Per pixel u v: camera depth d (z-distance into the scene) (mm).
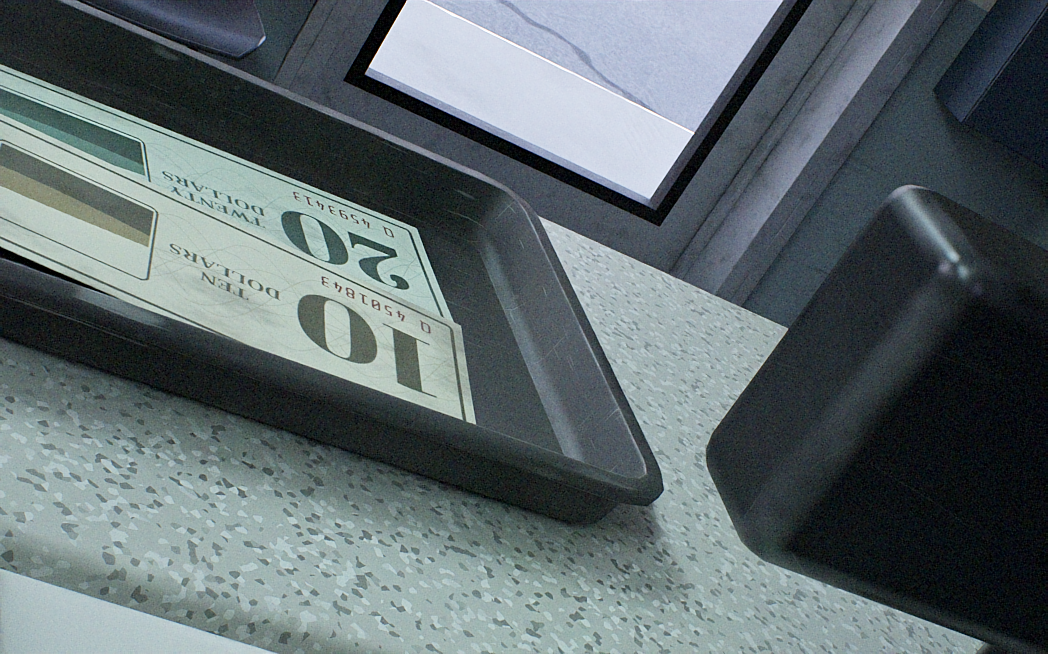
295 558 386
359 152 560
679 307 650
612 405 492
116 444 383
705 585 481
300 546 390
